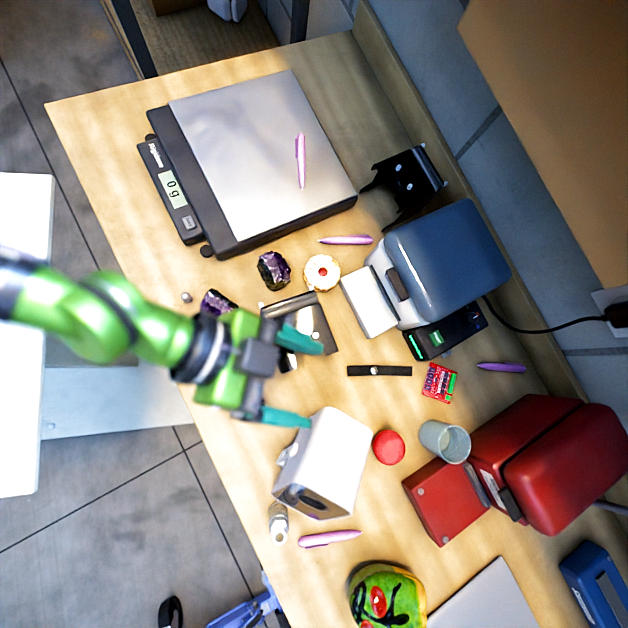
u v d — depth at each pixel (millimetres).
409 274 491
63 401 1239
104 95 577
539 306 610
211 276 563
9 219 500
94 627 1156
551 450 459
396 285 506
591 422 477
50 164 1383
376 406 584
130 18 674
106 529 1211
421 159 575
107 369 1287
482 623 544
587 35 285
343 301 605
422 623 469
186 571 1240
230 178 548
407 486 544
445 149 624
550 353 610
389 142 684
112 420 1262
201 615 1227
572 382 596
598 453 465
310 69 674
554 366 615
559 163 351
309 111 601
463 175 623
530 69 336
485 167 581
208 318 273
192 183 542
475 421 619
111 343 218
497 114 519
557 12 297
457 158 630
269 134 577
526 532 603
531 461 453
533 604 583
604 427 475
